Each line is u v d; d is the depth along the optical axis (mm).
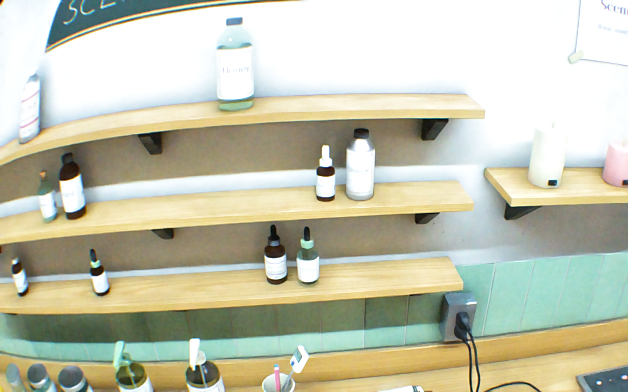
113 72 909
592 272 1432
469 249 1309
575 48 1087
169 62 934
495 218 1278
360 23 980
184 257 1162
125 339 1237
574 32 1066
